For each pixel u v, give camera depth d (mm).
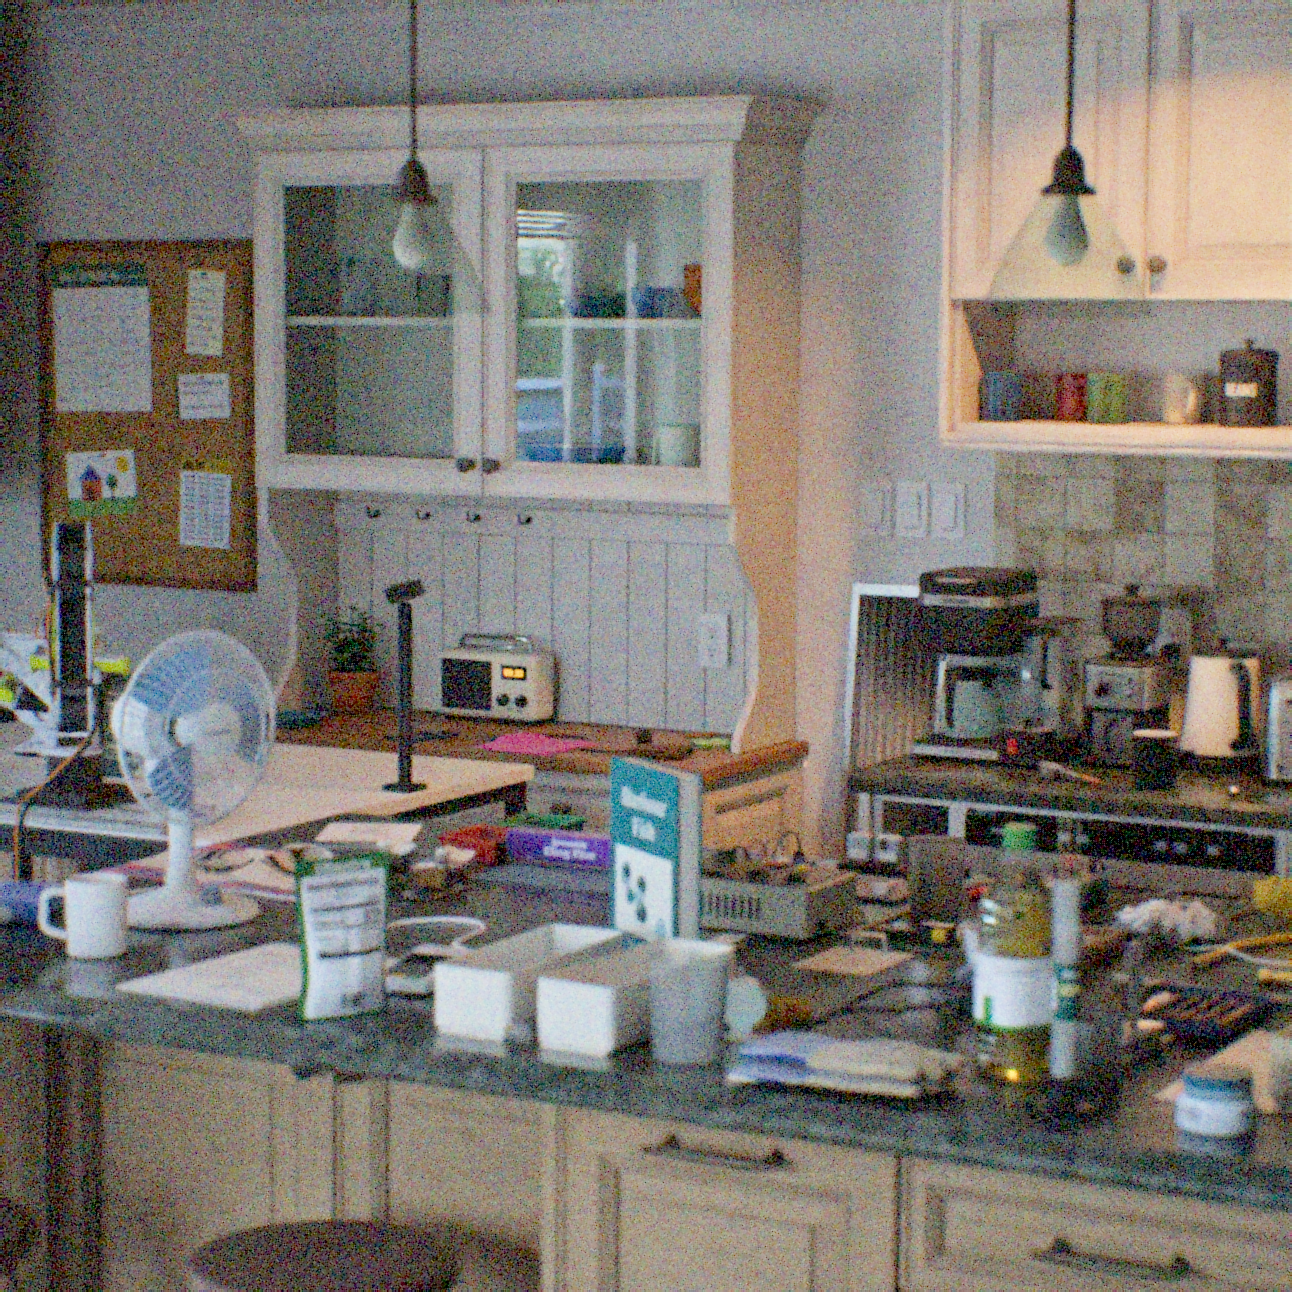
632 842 3994
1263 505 6005
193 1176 4119
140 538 7320
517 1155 3870
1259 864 5425
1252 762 5750
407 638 5614
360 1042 3627
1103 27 5785
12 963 4020
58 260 7365
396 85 6880
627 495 6349
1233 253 5700
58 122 7341
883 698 6439
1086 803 5539
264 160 6709
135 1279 4182
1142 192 5762
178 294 7205
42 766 5919
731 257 6183
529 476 6455
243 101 7081
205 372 7187
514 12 6696
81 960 4041
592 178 6326
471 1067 3540
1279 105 5626
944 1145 3252
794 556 6495
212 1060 4097
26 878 6553
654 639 6672
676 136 6230
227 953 4091
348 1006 3725
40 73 7354
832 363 6428
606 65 6622
